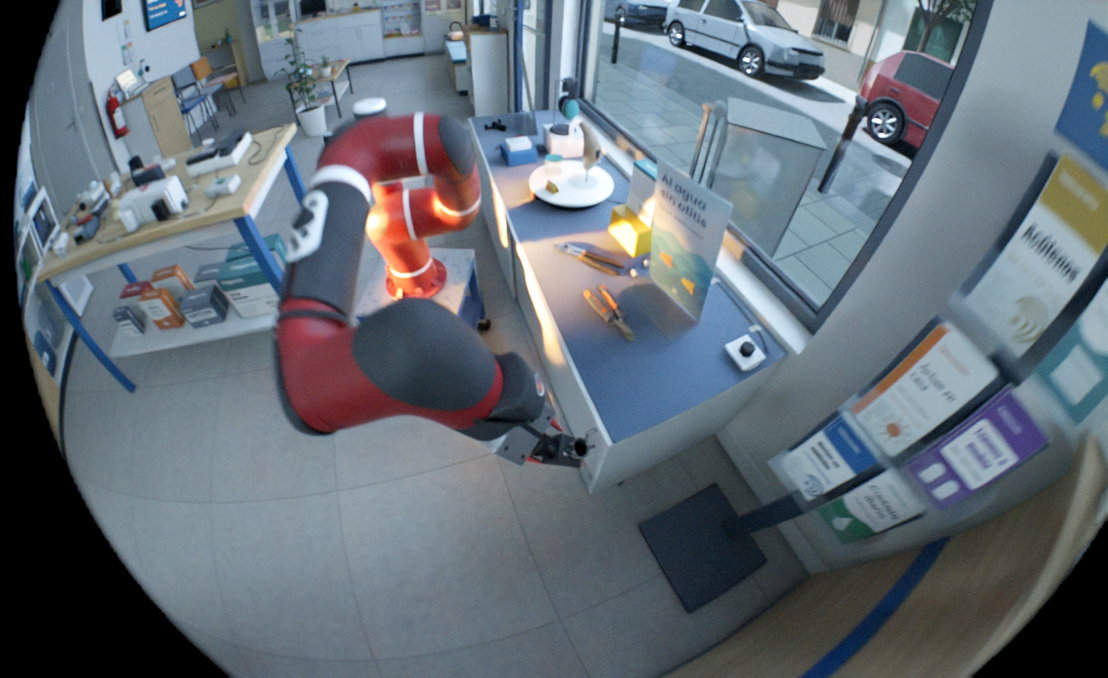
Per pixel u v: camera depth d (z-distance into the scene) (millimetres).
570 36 1885
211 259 1566
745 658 455
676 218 823
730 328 934
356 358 230
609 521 977
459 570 792
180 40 2465
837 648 304
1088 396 145
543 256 1093
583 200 1259
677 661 610
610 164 1604
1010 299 241
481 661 570
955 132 439
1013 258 253
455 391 257
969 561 266
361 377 230
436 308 268
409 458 1052
